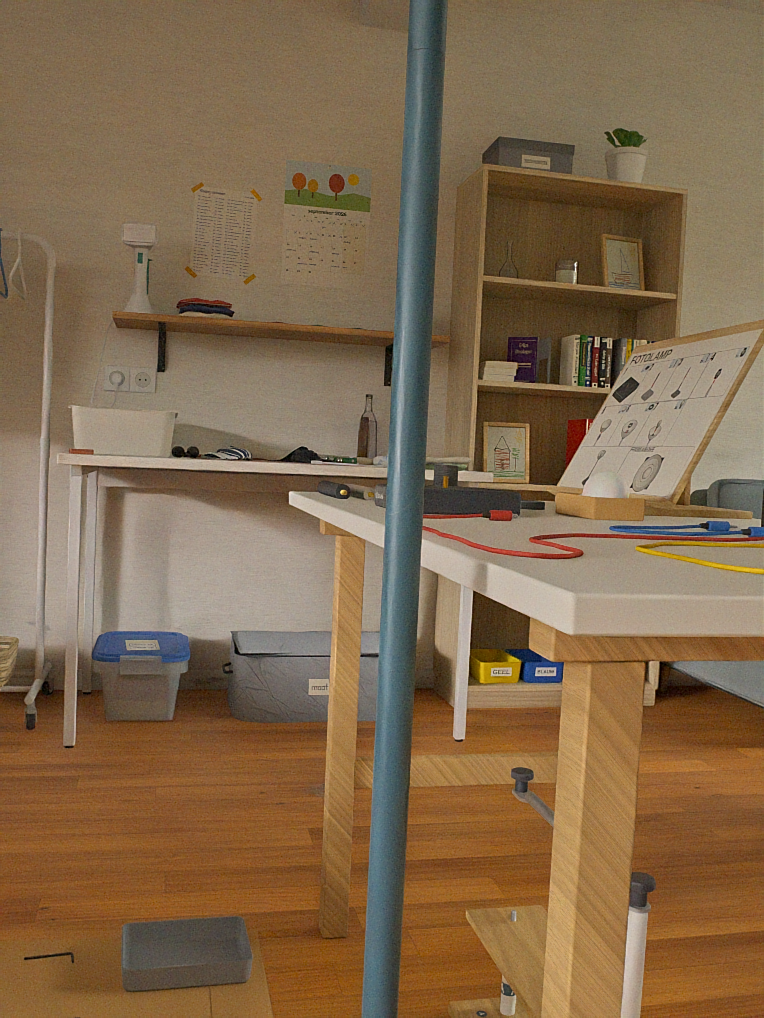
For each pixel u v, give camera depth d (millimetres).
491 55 3405
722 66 3601
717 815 2317
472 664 3329
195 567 3291
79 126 3121
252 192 3253
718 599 541
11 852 1917
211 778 2420
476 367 3152
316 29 3267
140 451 2652
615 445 1687
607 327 3552
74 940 1580
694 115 3588
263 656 2933
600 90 3501
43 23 3076
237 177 3241
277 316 3299
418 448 625
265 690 2944
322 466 2658
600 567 664
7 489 3143
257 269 3275
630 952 1036
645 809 2339
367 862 1961
